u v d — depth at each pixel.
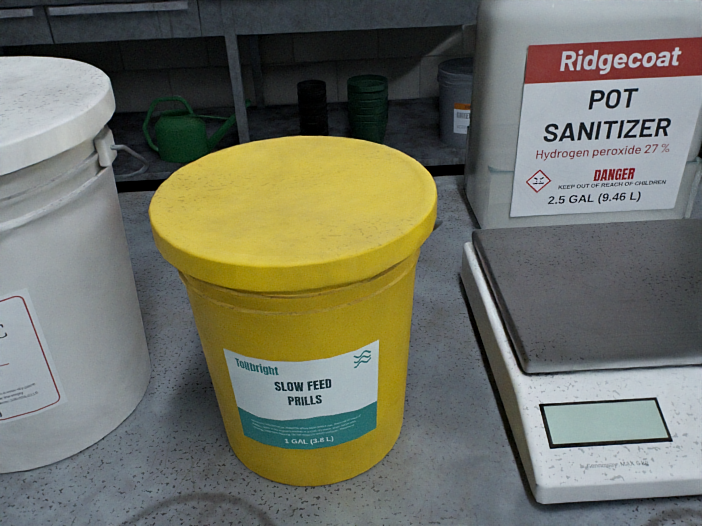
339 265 0.371
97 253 0.486
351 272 0.377
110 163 0.474
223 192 0.451
